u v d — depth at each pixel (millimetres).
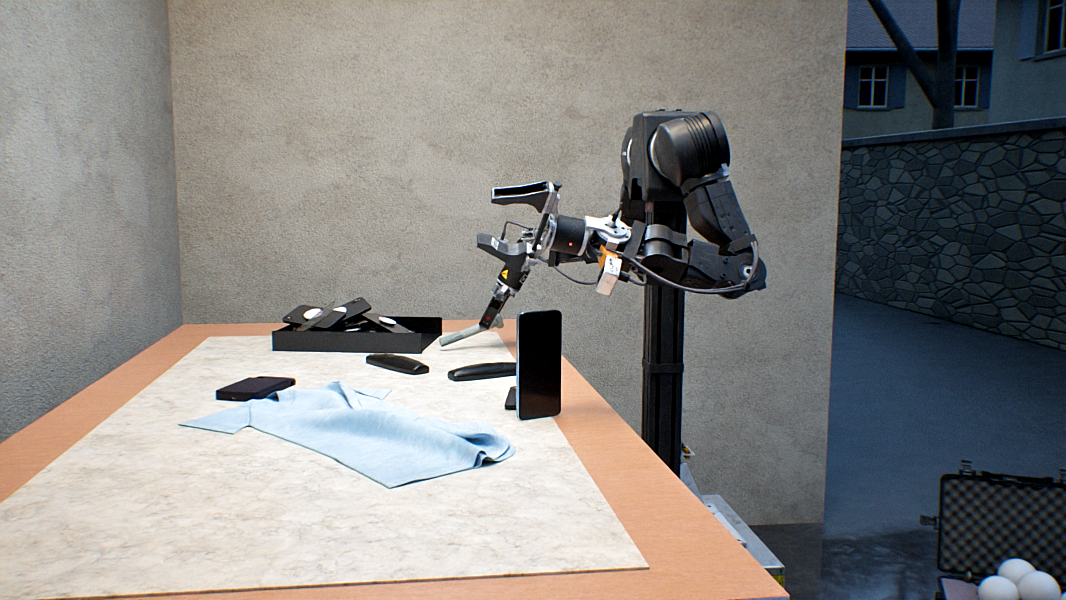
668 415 1657
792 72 2840
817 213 2908
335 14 2673
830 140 2881
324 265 2763
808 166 2885
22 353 1645
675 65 2798
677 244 1419
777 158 2871
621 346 2896
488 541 928
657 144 1486
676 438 1664
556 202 1359
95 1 2035
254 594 813
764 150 2863
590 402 1533
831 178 2898
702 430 2961
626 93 2793
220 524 972
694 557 896
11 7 1617
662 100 2808
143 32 2383
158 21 2520
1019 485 2468
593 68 2773
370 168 2741
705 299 2905
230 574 848
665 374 1646
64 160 1848
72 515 998
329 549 907
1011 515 2473
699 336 2919
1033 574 2254
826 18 2829
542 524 975
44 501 1041
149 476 1131
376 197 2754
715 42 2802
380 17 2687
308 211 2738
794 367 2967
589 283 1924
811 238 2917
